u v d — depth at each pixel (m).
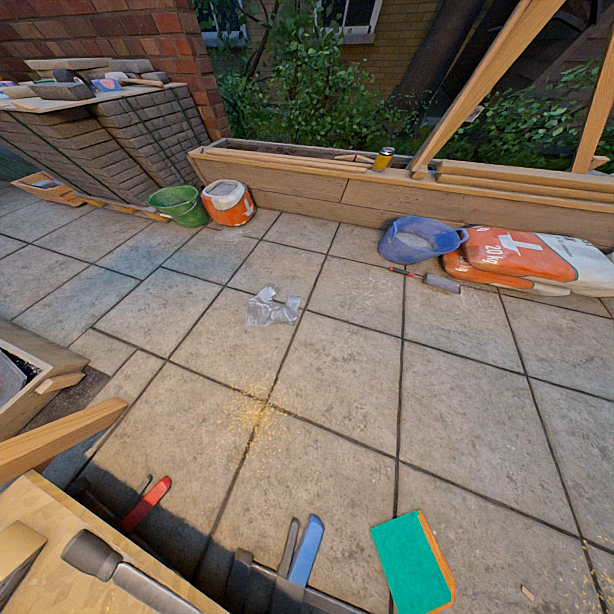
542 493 0.466
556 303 0.802
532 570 0.399
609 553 0.413
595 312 0.772
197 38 0.859
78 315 0.795
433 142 0.665
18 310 0.815
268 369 0.652
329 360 0.669
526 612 0.370
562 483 0.479
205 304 0.820
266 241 1.086
